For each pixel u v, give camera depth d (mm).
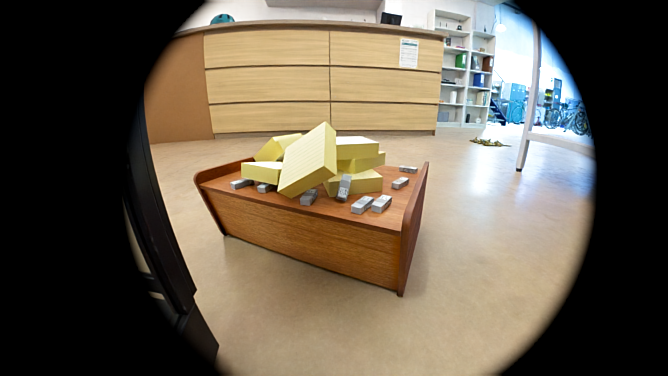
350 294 345
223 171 465
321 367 232
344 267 365
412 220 279
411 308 319
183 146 1769
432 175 991
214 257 416
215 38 1800
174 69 1815
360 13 3735
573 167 1243
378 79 2211
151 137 1986
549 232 512
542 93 9038
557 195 763
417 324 291
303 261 421
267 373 218
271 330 276
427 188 826
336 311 313
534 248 451
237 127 2135
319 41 1989
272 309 310
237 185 388
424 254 446
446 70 3897
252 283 358
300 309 314
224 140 2057
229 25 1744
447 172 1043
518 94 8590
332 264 375
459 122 4112
